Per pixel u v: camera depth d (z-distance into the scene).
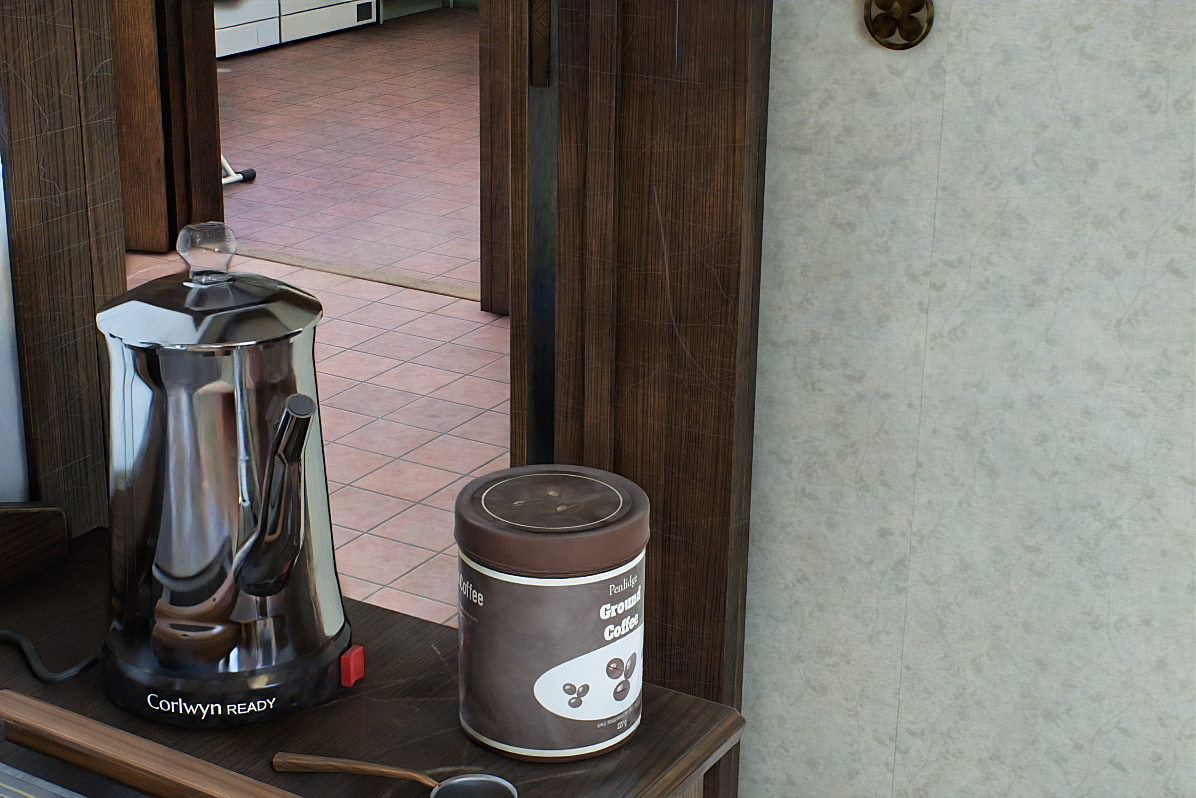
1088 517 2.022
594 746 1.022
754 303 2.131
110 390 1.027
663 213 2.113
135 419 1.008
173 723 1.042
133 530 1.027
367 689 1.090
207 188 5.043
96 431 1.289
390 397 4.030
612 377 2.198
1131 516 1.998
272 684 1.042
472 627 1.014
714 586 2.217
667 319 2.148
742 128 2.037
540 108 2.199
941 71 1.965
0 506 1.189
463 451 3.761
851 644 2.207
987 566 2.095
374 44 7.721
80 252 1.247
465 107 6.658
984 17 1.927
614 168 2.115
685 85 2.056
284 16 7.619
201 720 1.039
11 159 1.184
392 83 7.016
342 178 5.722
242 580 1.019
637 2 2.056
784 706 2.276
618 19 2.064
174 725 1.050
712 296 2.112
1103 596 2.039
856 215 2.055
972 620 2.122
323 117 6.478
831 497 2.166
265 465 1.015
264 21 7.523
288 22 7.645
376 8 8.145
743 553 2.229
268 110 6.565
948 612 2.134
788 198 2.089
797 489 2.185
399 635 1.151
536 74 2.147
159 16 4.807
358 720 1.058
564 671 1.001
